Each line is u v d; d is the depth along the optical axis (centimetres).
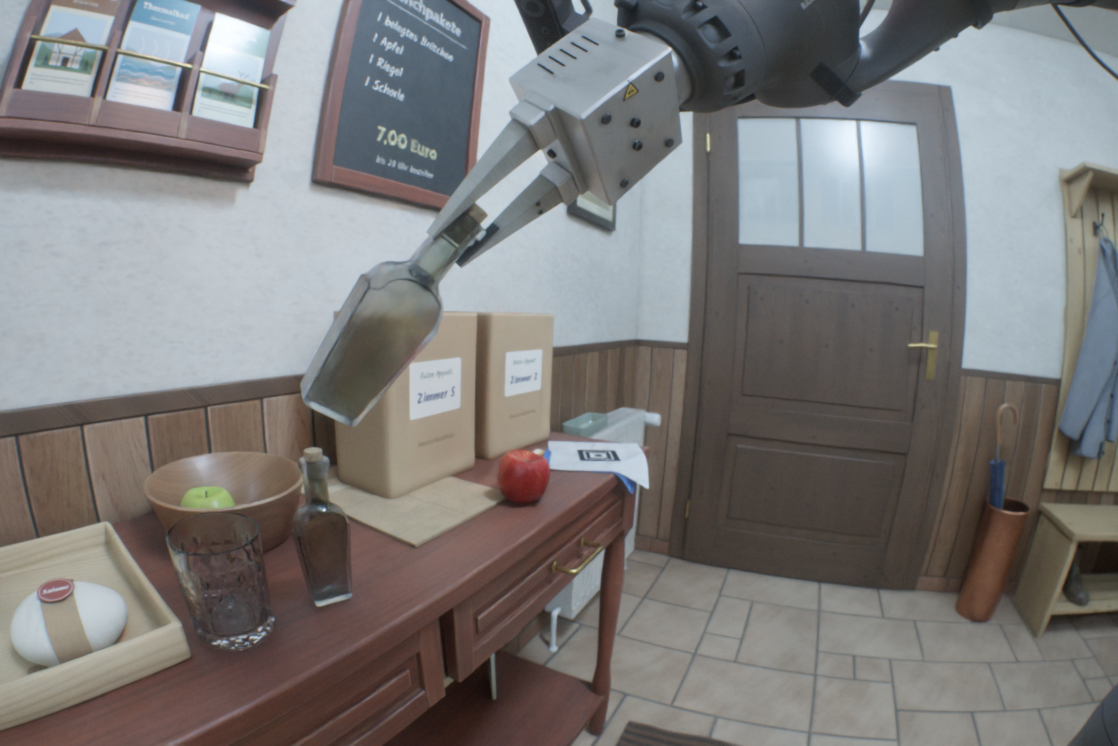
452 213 24.6
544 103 23.1
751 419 193.5
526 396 96.0
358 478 67.3
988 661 106.4
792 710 110.0
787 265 181.9
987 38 126.4
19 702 11.2
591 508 78.3
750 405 194.4
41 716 12.5
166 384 51.1
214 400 57.6
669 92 24.8
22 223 29.4
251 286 62.5
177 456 52.4
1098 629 93.3
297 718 28.2
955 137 143.1
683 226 202.9
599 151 24.8
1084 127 109.6
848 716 102.3
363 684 35.1
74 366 38.5
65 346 37.1
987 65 129.7
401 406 65.6
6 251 28.0
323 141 67.8
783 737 99.6
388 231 86.5
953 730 82.9
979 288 147.5
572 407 163.4
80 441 39.0
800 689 118.7
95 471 40.7
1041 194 127.8
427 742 83.6
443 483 72.9
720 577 194.6
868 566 172.3
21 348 31.4
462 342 77.4
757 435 192.7
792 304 183.0
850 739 93.0
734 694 120.8
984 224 143.4
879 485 170.4
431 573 47.2
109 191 39.8
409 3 77.8
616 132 24.5
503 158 23.9
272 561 44.1
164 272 49.3
